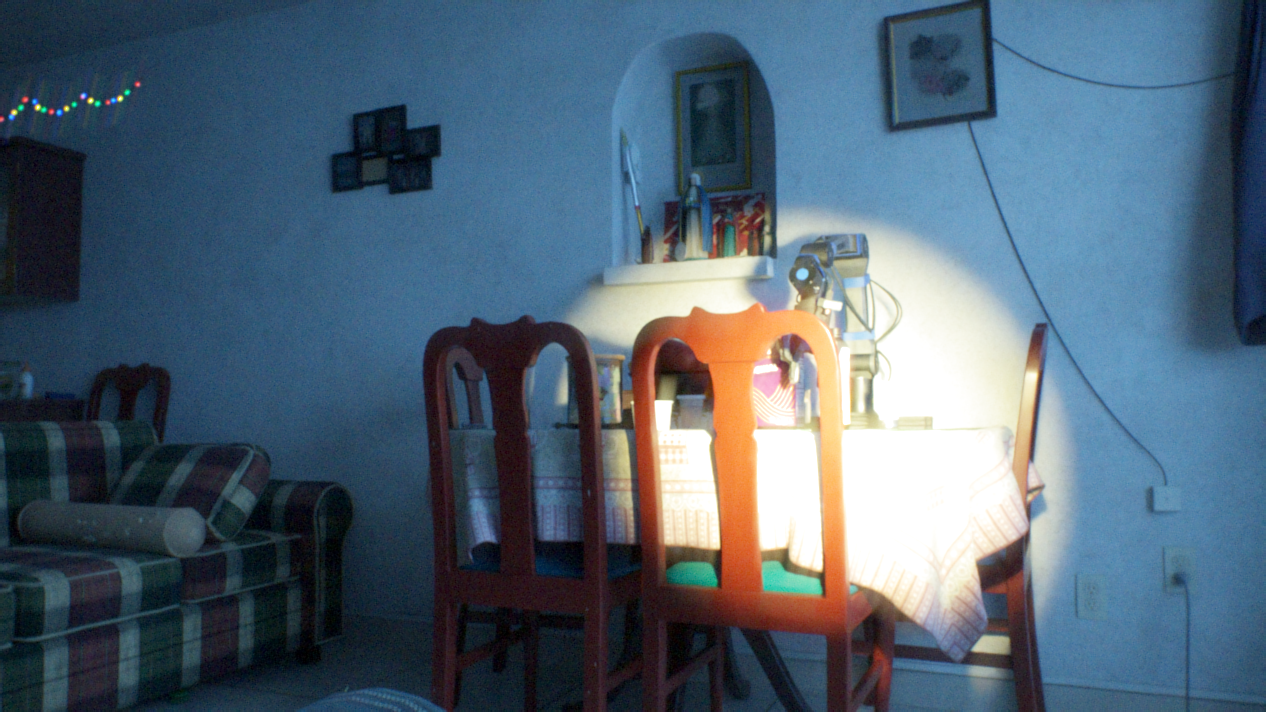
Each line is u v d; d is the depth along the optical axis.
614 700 2.589
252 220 3.540
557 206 3.039
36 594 2.122
